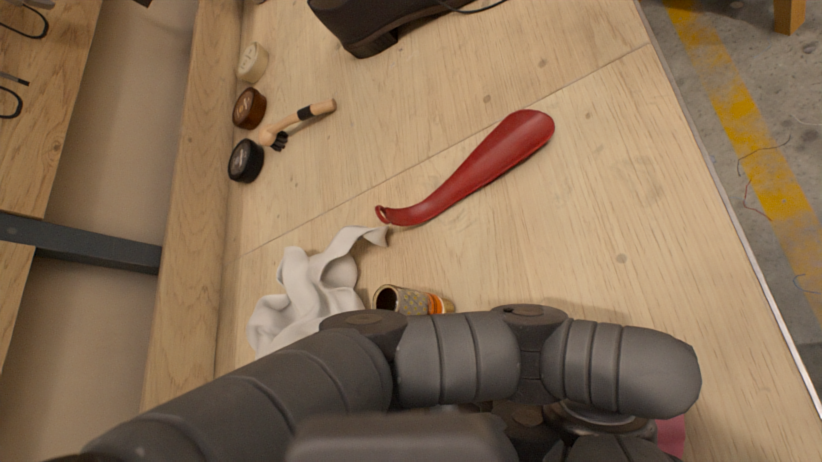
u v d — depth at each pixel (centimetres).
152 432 6.3
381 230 41.7
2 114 50.1
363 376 10.0
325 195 53.5
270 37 76.8
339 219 50.5
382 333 11.3
